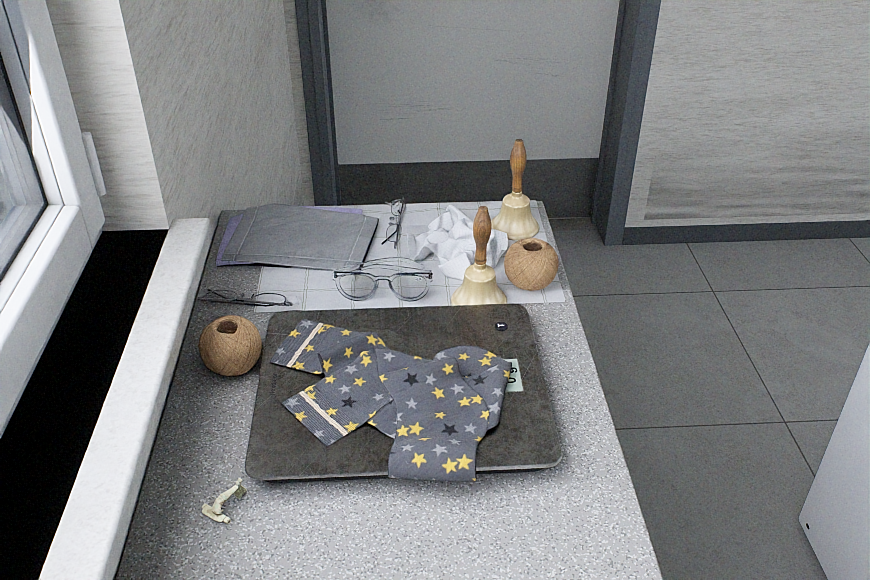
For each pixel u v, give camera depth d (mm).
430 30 2659
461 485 948
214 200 1394
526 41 2699
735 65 2612
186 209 1203
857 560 1732
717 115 2711
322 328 1124
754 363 2470
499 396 1001
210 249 1337
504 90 2795
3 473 766
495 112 2840
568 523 906
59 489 752
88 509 734
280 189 2226
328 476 923
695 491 2082
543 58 2736
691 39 2553
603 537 891
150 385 862
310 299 1228
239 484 918
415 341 1106
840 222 2981
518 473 962
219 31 1483
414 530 898
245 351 1064
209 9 1405
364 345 1082
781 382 2404
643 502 2053
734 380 2410
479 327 1130
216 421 1028
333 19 2620
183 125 1201
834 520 1820
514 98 2814
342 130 2846
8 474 766
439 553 874
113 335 927
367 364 1056
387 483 950
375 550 877
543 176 2997
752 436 2233
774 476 2121
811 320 2636
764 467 2145
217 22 1468
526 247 1239
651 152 2777
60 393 852
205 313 1202
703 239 2989
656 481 2107
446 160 2937
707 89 2655
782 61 2614
